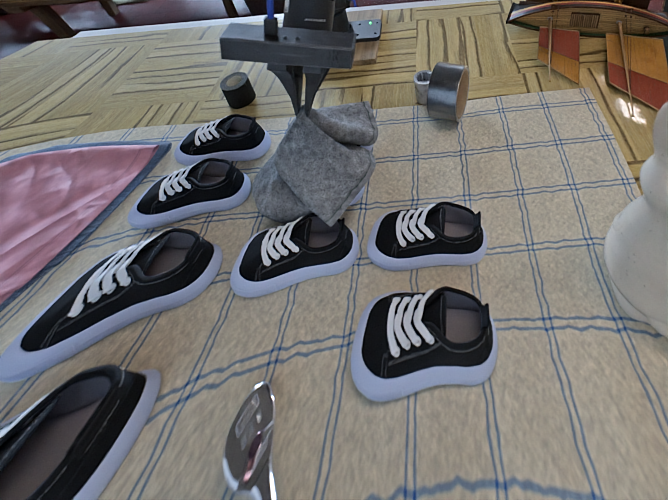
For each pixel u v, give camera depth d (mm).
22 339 498
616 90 725
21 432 429
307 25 459
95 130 751
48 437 456
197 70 868
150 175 651
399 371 406
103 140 724
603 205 548
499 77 775
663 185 344
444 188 589
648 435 404
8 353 496
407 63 831
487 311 401
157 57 919
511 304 461
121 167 659
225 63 881
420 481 391
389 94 761
